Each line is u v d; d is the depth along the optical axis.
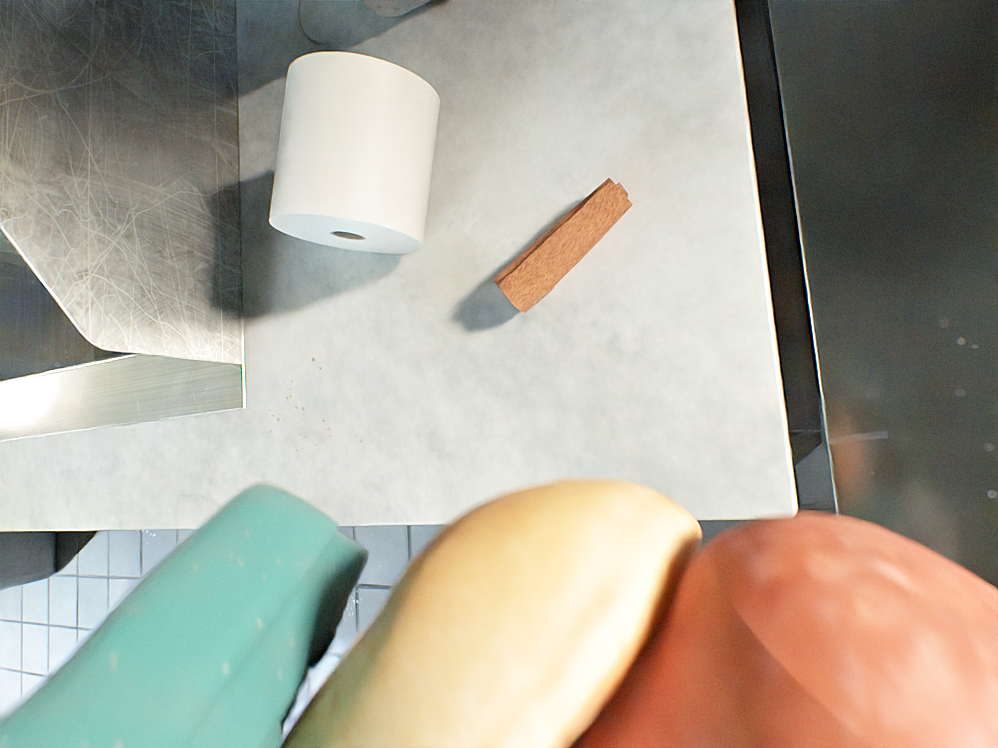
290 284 0.433
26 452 0.564
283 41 0.454
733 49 0.309
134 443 0.496
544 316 0.344
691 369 0.307
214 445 0.455
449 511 0.362
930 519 0.259
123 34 0.394
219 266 0.437
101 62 0.379
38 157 0.341
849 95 0.285
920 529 0.261
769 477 0.288
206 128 0.441
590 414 0.328
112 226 0.373
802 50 0.295
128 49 0.396
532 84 0.359
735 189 0.304
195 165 0.429
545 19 0.358
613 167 0.333
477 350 0.362
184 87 0.429
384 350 0.392
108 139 0.377
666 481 0.308
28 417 0.563
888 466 0.267
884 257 0.274
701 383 0.304
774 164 0.569
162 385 0.482
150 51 0.409
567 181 0.344
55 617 2.062
